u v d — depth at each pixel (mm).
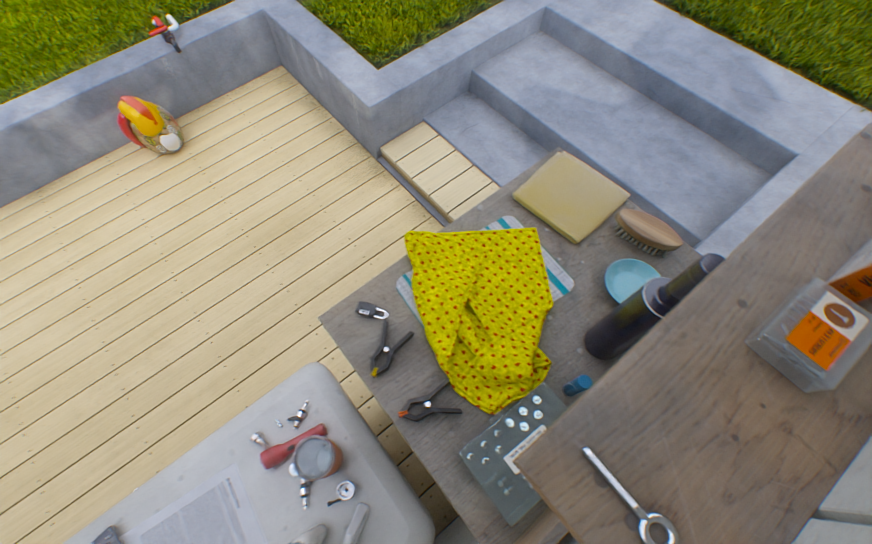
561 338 753
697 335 360
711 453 317
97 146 2187
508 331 732
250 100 2389
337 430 981
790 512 297
